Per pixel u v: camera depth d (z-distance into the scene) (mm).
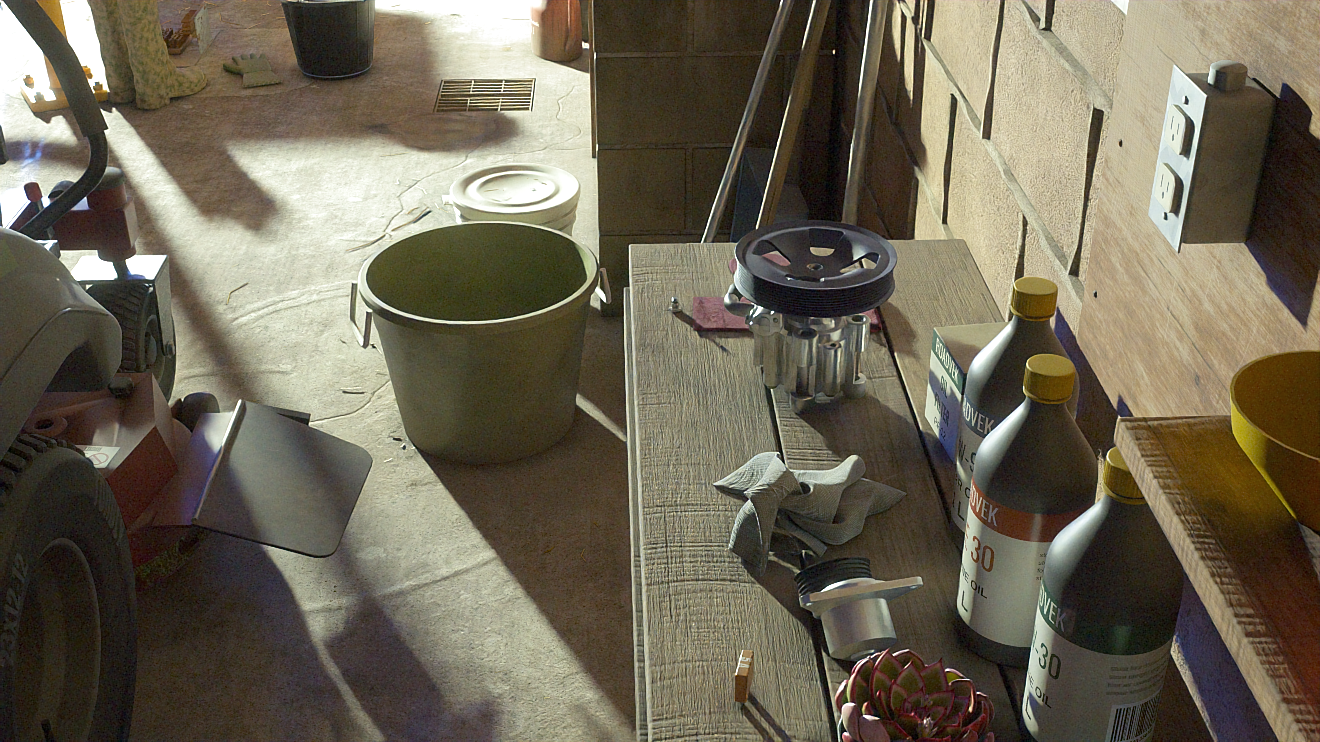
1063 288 1646
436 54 5034
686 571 1220
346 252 3702
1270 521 714
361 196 4002
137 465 2419
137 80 4537
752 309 1437
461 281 3088
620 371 3190
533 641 2433
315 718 2280
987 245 1978
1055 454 1039
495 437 2846
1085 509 1056
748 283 1384
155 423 2484
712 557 1236
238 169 4167
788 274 1372
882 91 2719
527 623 2472
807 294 1346
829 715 1100
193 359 3240
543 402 2849
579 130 4419
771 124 3190
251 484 2494
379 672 2369
